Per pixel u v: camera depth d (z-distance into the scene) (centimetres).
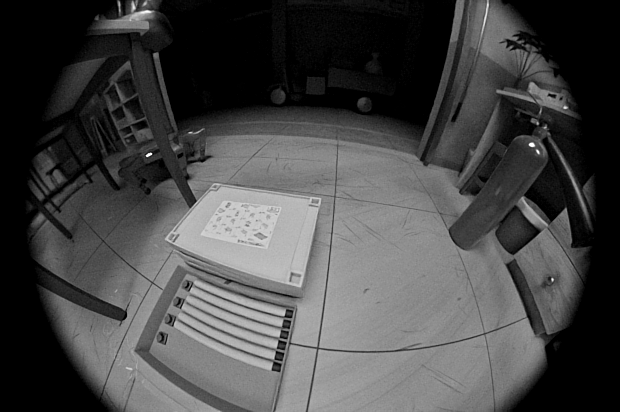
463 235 48.1
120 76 61.6
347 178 85.1
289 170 88.9
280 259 33.6
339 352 28.8
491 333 23.1
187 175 79.4
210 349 25.8
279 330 30.7
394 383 21.3
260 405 17.8
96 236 41.3
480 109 69.7
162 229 52.3
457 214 67.2
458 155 102.1
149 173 89.7
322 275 44.9
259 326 30.8
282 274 31.0
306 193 73.6
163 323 27.0
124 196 67.7
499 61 38.4
